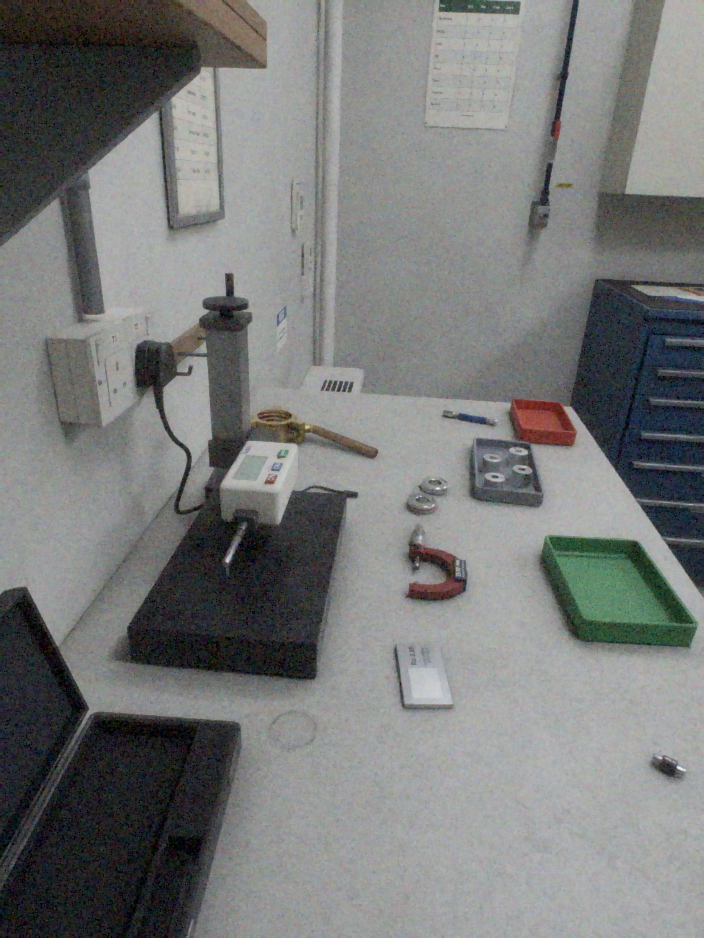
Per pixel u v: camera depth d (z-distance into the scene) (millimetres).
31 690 464
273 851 440
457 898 416
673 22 1793
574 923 404
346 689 580
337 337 2576
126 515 763
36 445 558
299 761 507
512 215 2318
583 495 956
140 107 412
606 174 2183
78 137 424
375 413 1248
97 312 610
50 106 417
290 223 1695
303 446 1086
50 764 461
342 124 2241
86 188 564
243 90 1141
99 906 394
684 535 2168
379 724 544
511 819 468
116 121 417
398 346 2569
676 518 2141
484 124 2197
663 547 828
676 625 639
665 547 828
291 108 1593
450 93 2167
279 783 488
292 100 1598
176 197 813
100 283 606
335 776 496
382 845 446
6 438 514
